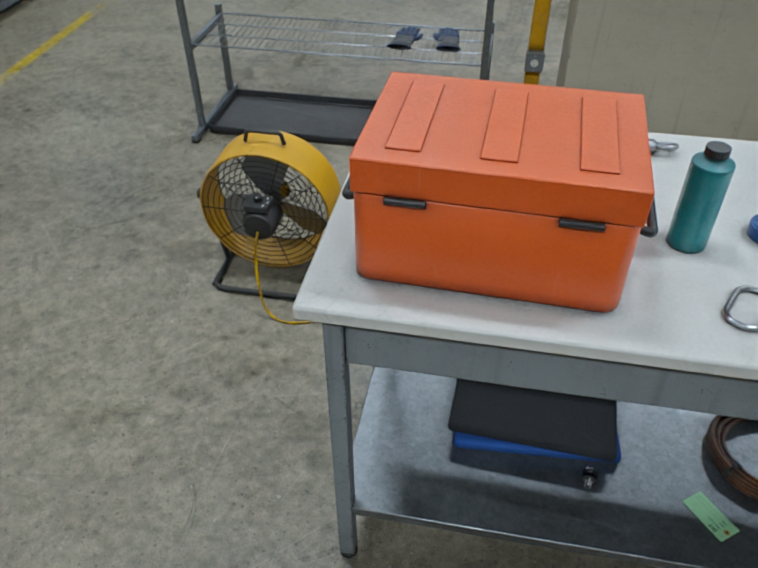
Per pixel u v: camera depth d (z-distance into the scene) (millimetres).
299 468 2076
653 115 3071
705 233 1319
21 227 2986
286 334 2495
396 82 1337
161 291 2672
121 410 2243
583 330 1195
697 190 1267
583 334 1188
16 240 2918
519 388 1896
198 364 2389
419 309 1237
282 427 2188
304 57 4279
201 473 2065
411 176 1129
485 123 1214
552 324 1207
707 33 2814
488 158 1122
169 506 1984
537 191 1094
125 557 1870
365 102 3765
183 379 2339
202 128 3537
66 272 2760
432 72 4108
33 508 1982
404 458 1814
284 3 4975
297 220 2657
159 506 1984
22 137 3564
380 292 1271
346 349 1361
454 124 1212
